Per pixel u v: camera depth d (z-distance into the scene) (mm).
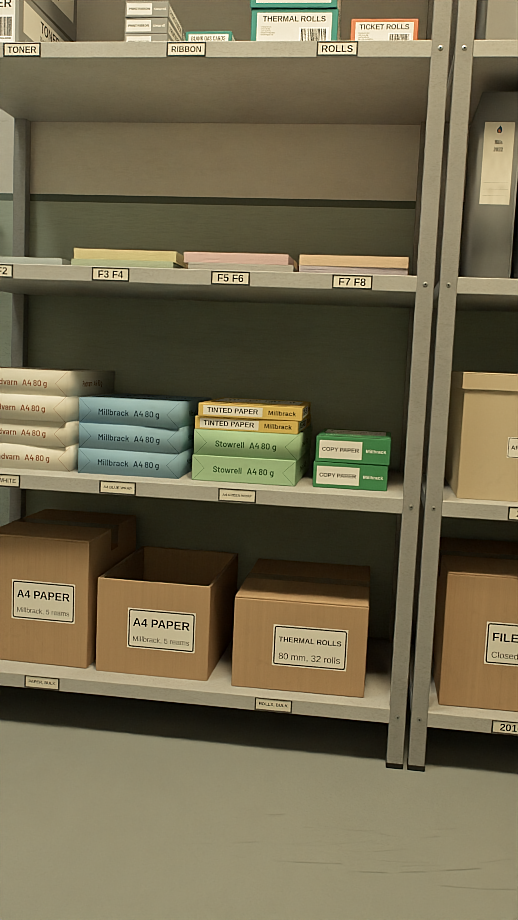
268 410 1743
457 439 1744
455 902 1290
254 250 2101
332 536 2149
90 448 1799
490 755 1789
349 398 2107
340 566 2054
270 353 2122
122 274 1682
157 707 1958
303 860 1381
